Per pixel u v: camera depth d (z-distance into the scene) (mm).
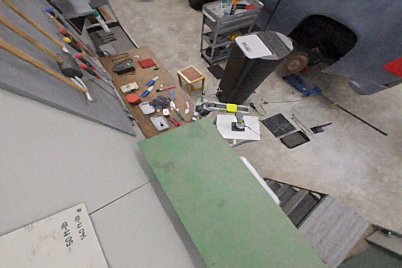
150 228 388
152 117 1115
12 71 268
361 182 1847
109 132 533
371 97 2313
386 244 1478
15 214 163
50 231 180
